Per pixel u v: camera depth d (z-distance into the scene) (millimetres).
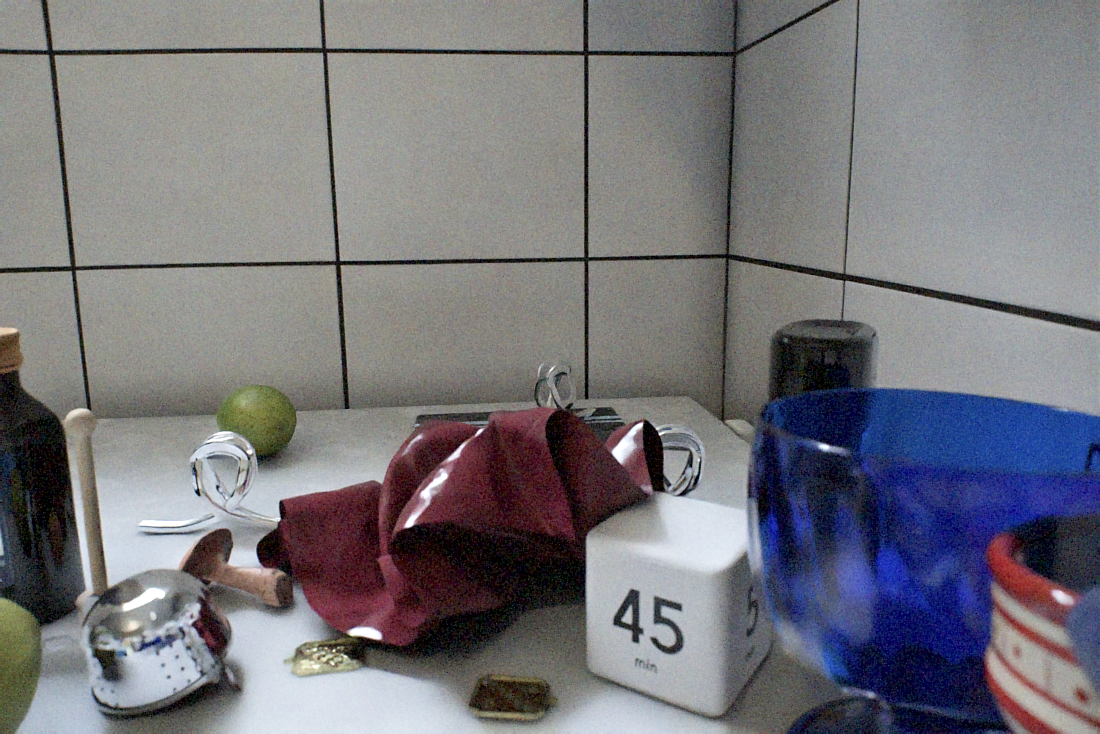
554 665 334
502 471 345
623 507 339
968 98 418
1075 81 343
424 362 797
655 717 300
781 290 677
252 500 526
